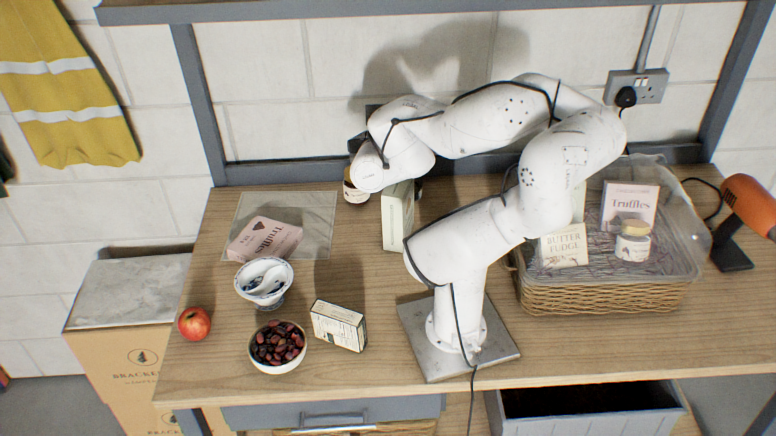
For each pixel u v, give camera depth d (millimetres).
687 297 1306
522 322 1261
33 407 2136
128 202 1706
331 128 1582
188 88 1422
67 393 2176
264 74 1466
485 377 1163
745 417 2065
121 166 1554
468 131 857
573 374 1165
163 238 1809
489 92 836
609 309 1259
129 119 1527
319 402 1192
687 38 1471
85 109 1426
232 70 1454
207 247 1446
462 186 1607
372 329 1254
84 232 1771
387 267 1387
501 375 1165
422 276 984
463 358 1150
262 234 1423
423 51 1451
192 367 1190
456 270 910
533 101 839
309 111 1543
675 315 1269
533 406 1784
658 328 1244
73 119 1436
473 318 1151
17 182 1636
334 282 1354
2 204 1685
